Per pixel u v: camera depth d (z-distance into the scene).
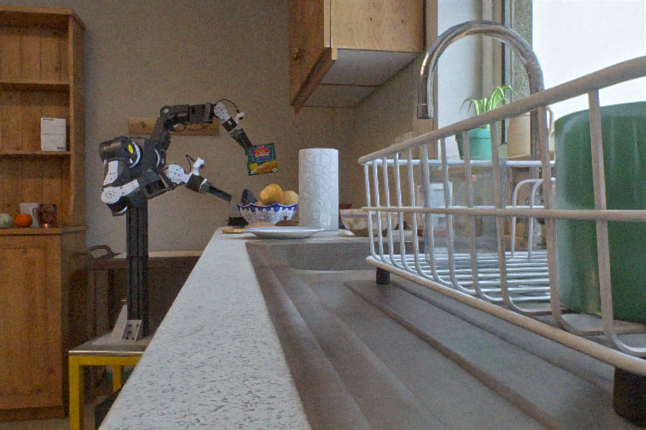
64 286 2.414
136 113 2.841
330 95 2.224
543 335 0.215
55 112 2.735
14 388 2.343
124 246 2.840
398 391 0.197
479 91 1.533
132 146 1.858
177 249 2.890
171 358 0.248
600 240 0.180
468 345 0.283
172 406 0.189
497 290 0.313
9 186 2.702
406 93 1.760
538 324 0.220
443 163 0.307
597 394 0.210
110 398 1.977
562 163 0.247
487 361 0.254
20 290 2.339
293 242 0.988
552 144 1.198
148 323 2.023
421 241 1.030
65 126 2.636
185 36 2.880
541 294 0.321
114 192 1.681
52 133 2.610
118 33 2.819
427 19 1.589
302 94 2.172
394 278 0.539
